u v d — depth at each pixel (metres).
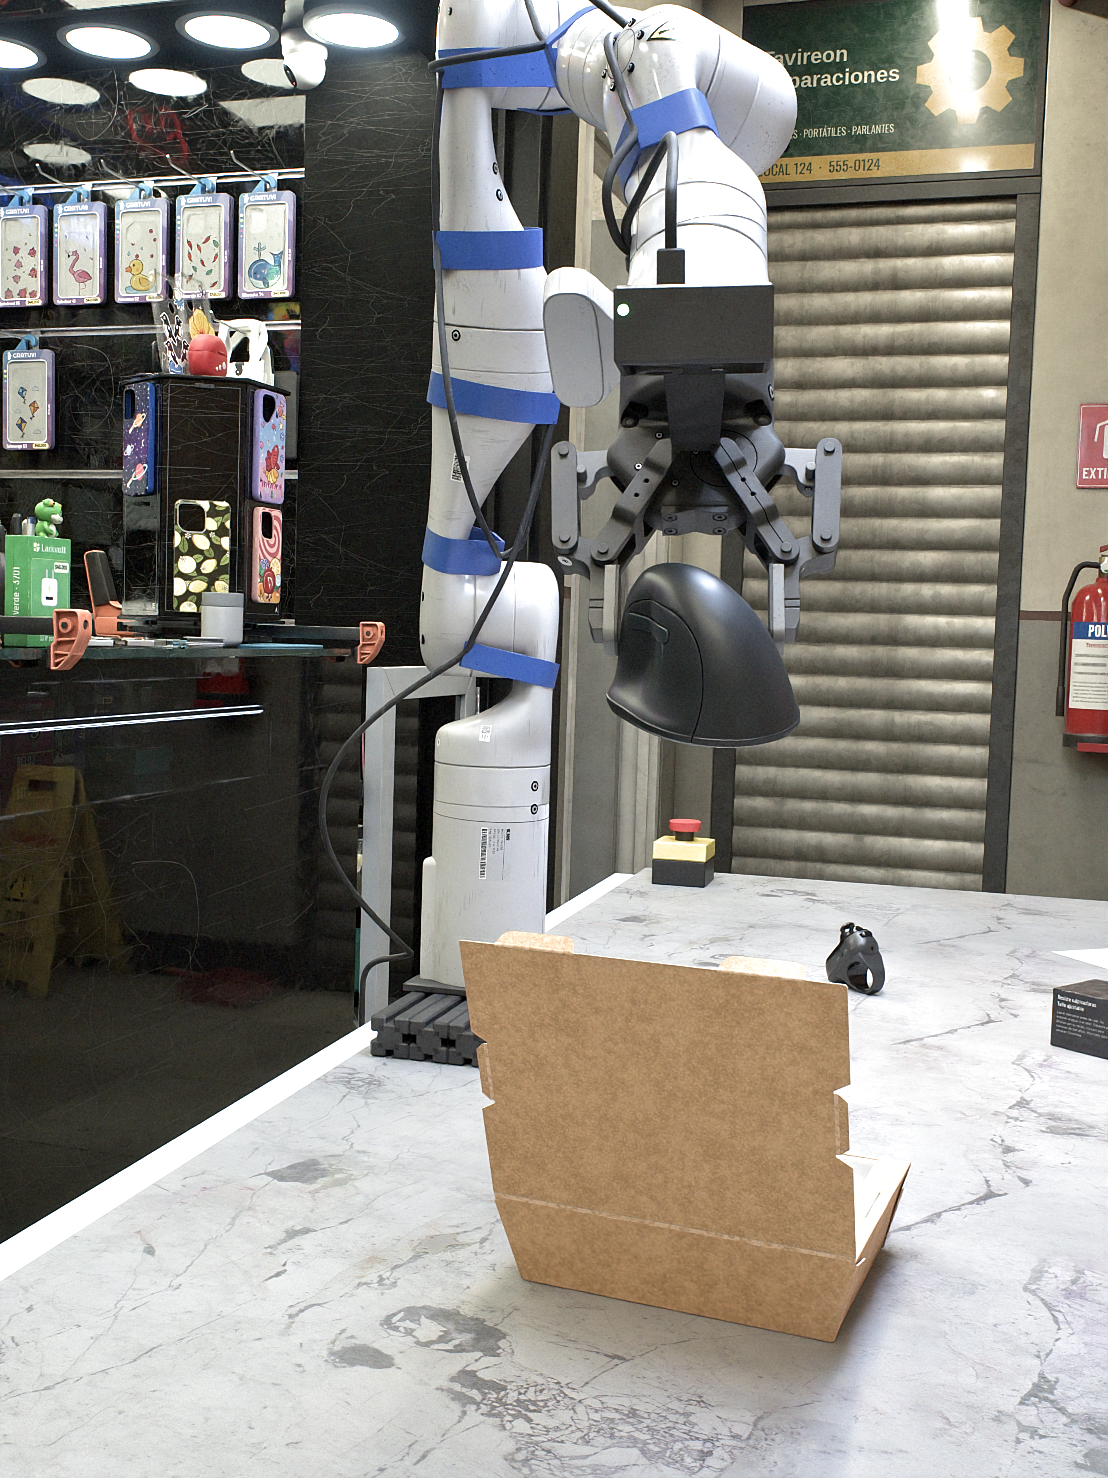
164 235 3.053
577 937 1.600
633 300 0.642
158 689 2.194
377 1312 0.710
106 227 3.101
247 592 2.232
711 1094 0.670
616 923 1.684
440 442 1.156
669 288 0.640
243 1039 2.114
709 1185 0.689
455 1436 0.603
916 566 3.863
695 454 0.732
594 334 0.761
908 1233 0.826
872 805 3.936
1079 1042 1.206
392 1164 0.906
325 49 2.910
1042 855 3.794
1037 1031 1.270
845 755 3.939
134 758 2.065
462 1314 0.710
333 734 2.338
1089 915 1.832
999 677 3.802
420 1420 0.614
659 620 0.669
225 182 3.035
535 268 1.118
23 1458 0.577
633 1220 0.713
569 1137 0.709
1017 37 3.716
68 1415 0.609
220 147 3.034
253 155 3.014
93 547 3.165
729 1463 0.590
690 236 0.755
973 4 3.742
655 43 0.793
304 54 2.886
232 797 2.051
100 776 2.045
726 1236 0.697
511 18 1.047
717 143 0.780
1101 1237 0.829
